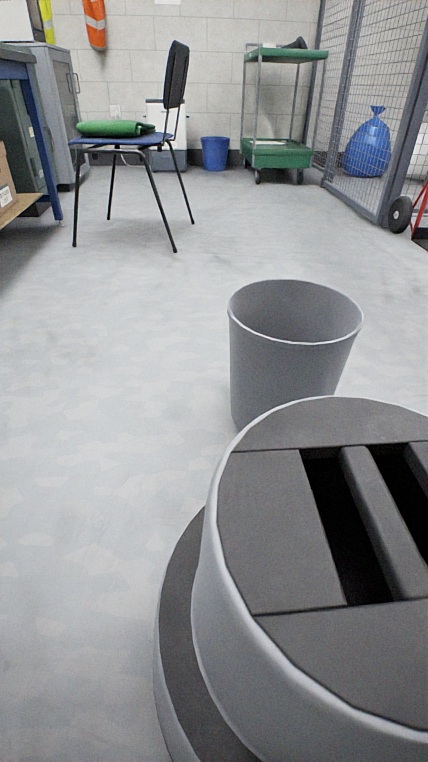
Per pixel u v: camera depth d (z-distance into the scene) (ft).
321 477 1.559
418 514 1.372
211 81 10.464
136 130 4.889
